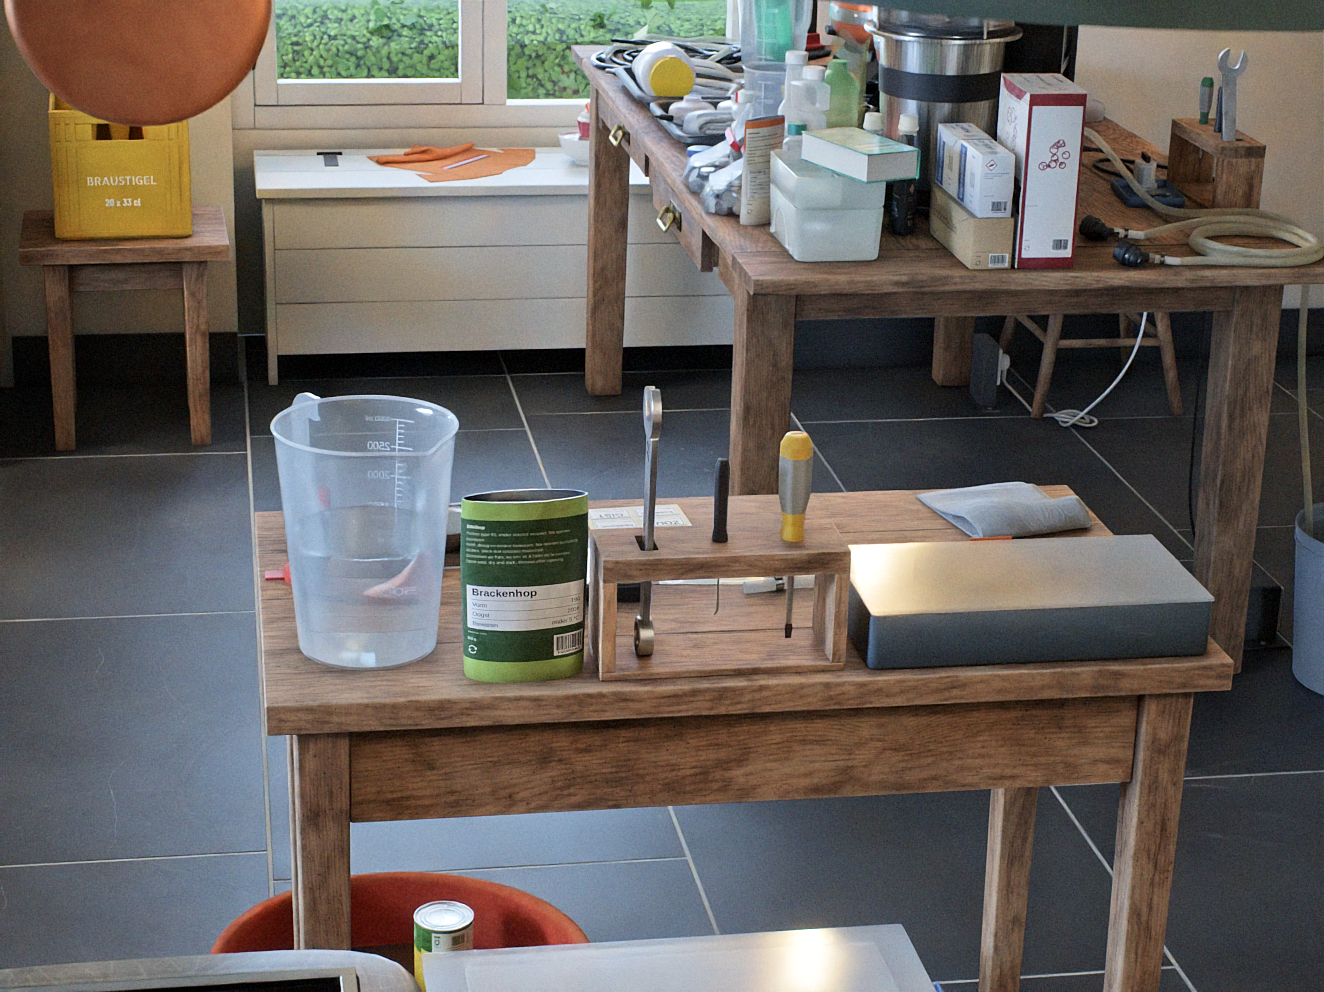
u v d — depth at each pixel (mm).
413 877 3345
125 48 963
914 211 4047
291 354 5756
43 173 5558
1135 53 5884
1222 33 5903
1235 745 4088
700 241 4216
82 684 4195
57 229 5180
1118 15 672
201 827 3728
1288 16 673
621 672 2300
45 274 5166
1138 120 5941
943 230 3986
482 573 2264
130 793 3826
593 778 2352
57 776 3874
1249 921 3544
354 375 5856
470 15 5989
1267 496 5229
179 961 1216
